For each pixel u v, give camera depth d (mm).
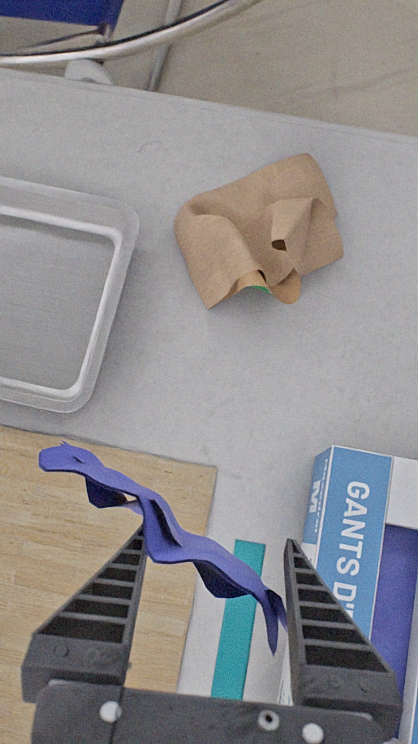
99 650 212
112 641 229
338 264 583
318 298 575
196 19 888
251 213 587
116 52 984
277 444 544
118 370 559
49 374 554
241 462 540
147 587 514
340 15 1532
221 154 610
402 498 460
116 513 527
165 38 931
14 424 548
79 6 1080
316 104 1472
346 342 566
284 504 532
